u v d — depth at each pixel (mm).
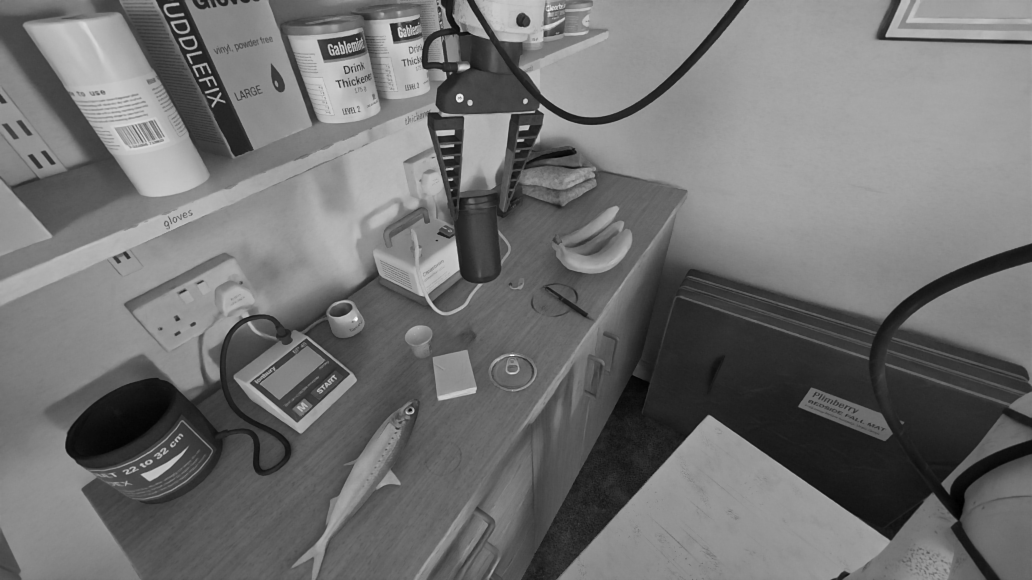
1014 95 749
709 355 1238
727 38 933
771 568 492
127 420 569
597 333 889
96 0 455
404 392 676
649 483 574
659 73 1050
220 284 634
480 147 1109
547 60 823
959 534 222
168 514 545
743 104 987
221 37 431
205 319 633
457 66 420
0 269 320
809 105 919
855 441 1126
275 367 646
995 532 204
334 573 484
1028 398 263
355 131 526
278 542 512
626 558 507
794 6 843
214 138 467
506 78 439
